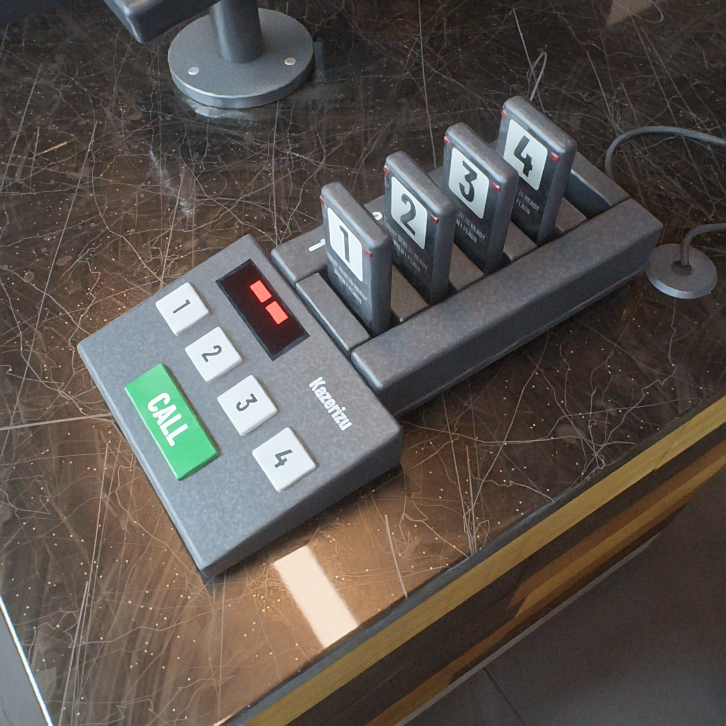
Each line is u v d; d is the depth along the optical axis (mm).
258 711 381
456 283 436
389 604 389
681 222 526
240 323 437
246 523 384
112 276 507
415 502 418
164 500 399
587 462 430
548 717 1056
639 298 491
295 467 389
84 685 370
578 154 491
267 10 644
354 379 409
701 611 1131
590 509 577
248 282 448
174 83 613
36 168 563
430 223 385
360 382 407
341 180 552
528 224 453
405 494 421
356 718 689
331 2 670
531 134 409
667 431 458
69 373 466
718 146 566
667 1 664
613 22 649
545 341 474
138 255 516
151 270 509
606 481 526
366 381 411
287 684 373
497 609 689
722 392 467
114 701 366
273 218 533
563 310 464
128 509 418
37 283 504
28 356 473
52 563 403
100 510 418
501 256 441
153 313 451
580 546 709
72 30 652
